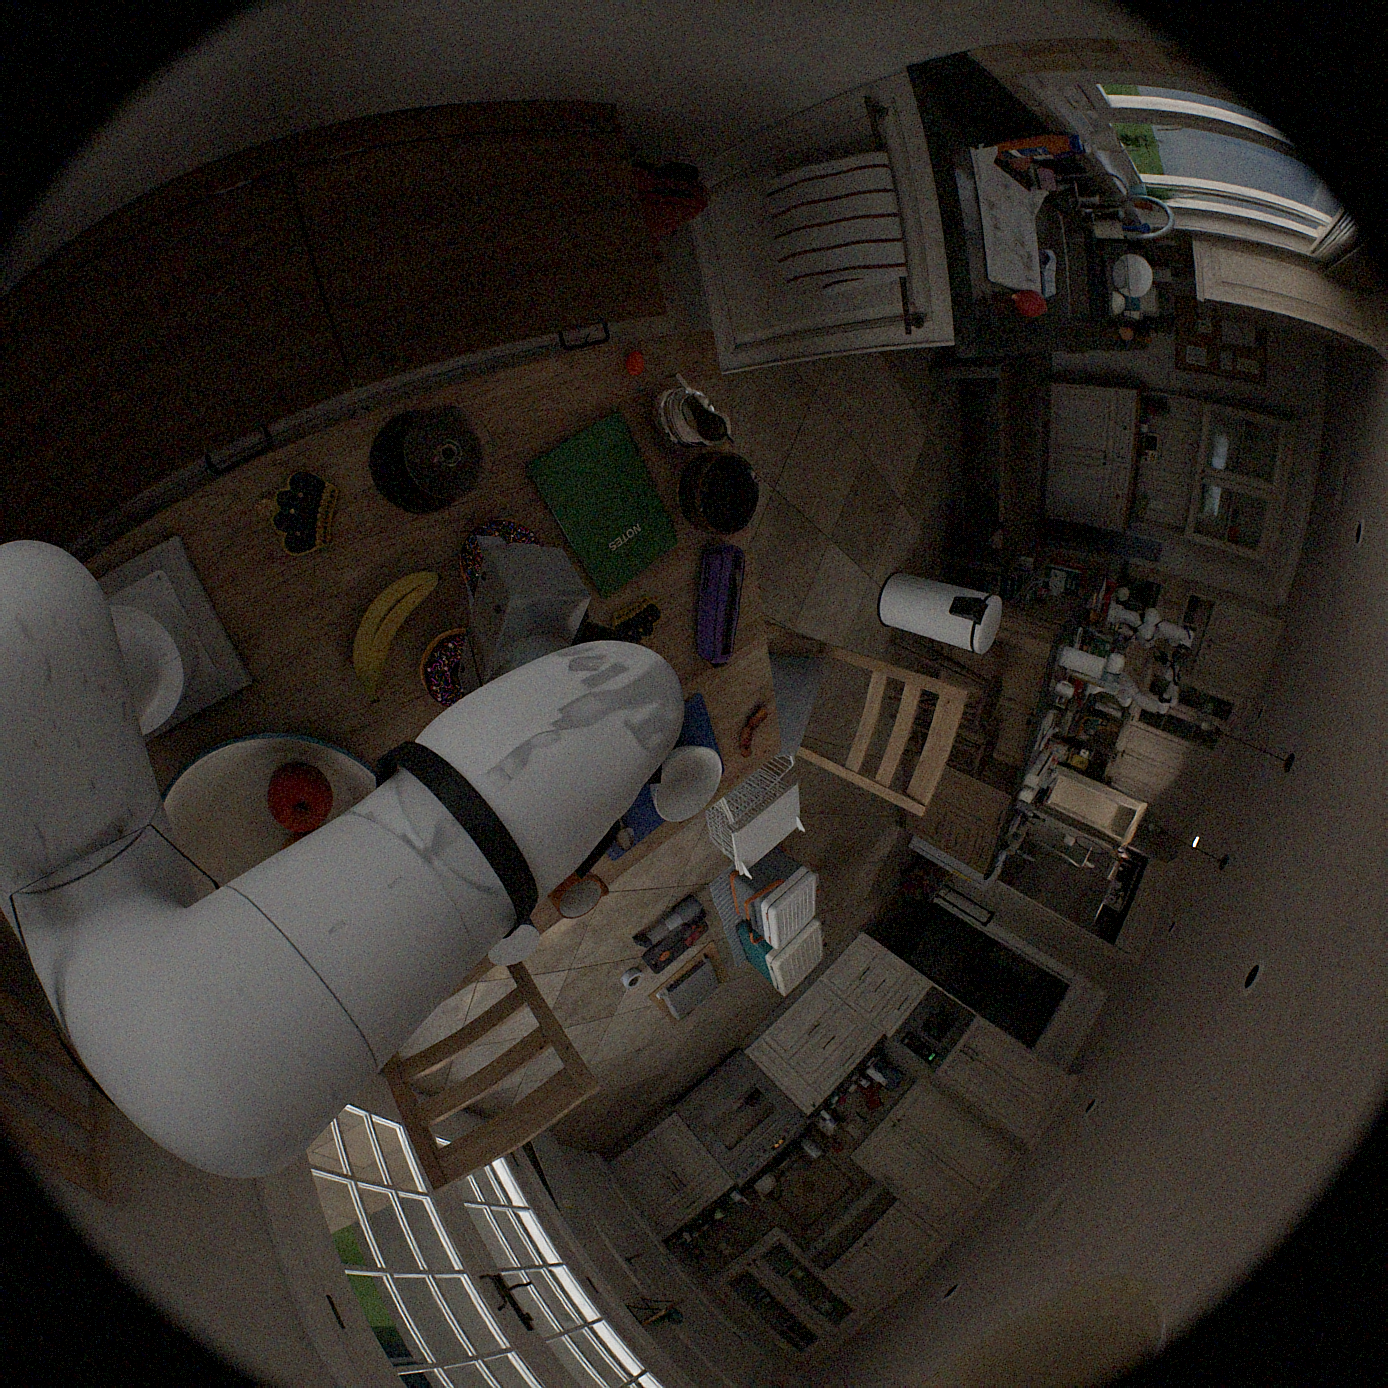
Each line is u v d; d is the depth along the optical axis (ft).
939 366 7.277
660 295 2.782
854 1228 7.987
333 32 0.596
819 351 3.654
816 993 13.033
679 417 1.938
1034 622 8.135
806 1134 10.479
